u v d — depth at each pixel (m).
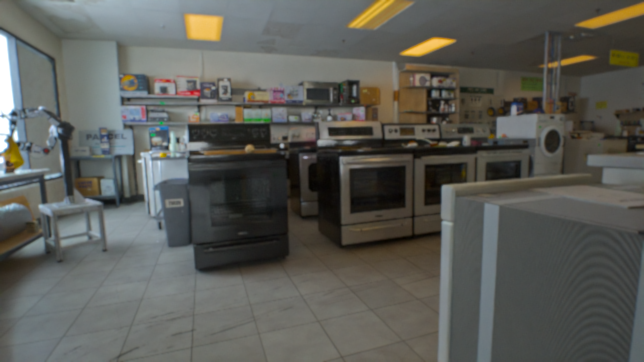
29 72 4.310
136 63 5.900
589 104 9.709
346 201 2.895
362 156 2.903
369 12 4.682
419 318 1.780
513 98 8.666
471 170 3.348
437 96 7.771
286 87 6.434
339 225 2.956
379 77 7.564
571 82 9.744
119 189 5.784
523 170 3.584
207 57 6.292
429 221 3.165
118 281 2.373
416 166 3.114
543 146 5.198
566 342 0.596
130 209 5.184
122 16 4.504
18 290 2.236
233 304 1.996
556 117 5.295
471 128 3.988
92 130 5.544
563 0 4.313
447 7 4.528
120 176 5.709
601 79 9.349
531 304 0.661
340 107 7.320
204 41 5.751
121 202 5.813
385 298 2.023
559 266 0.602
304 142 4.650
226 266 2.632
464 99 8.397
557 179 0.992
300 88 6.529
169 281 2.359
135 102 5.669
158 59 6.013
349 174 2.879
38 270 2.613
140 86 5.681
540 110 5.448
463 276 0.842
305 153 4.126
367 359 1.454
